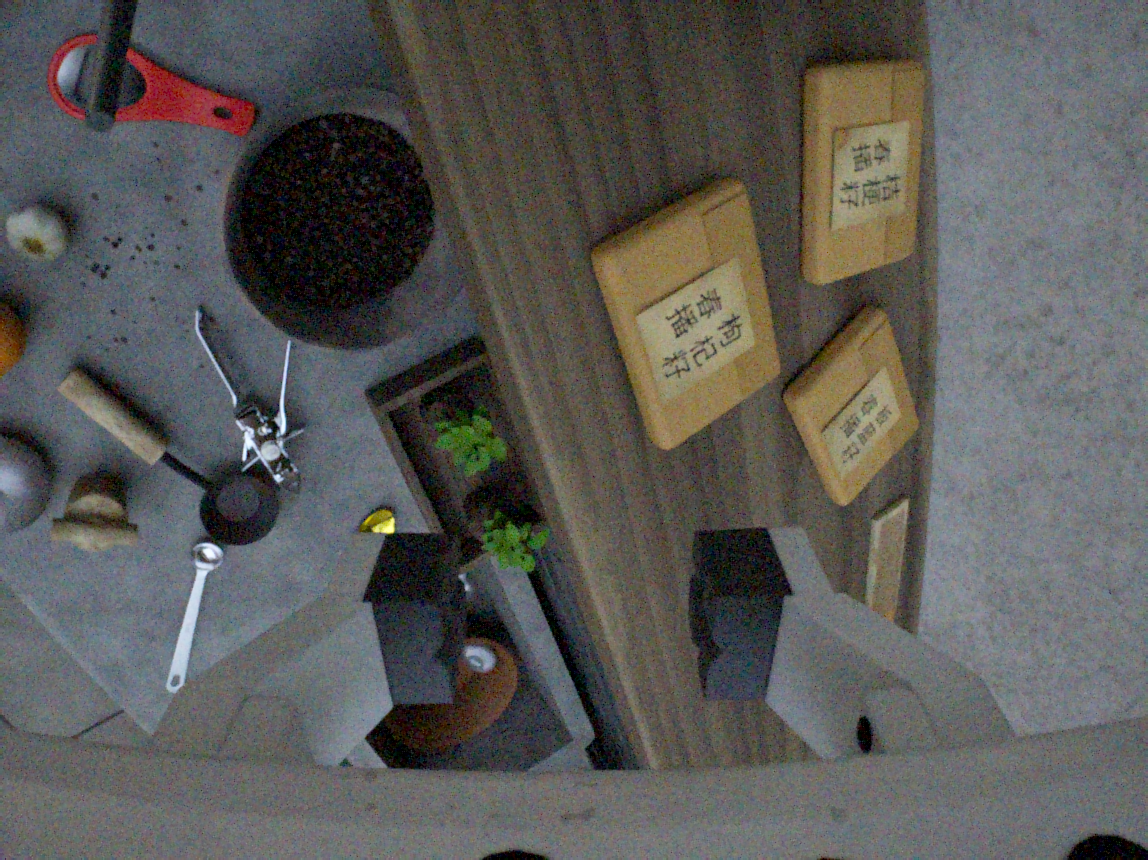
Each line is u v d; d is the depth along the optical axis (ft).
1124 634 0.852
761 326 0.707
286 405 2.122
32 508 1.746
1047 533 0.917
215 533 2.083
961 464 1.016
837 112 0.653
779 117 0.667
